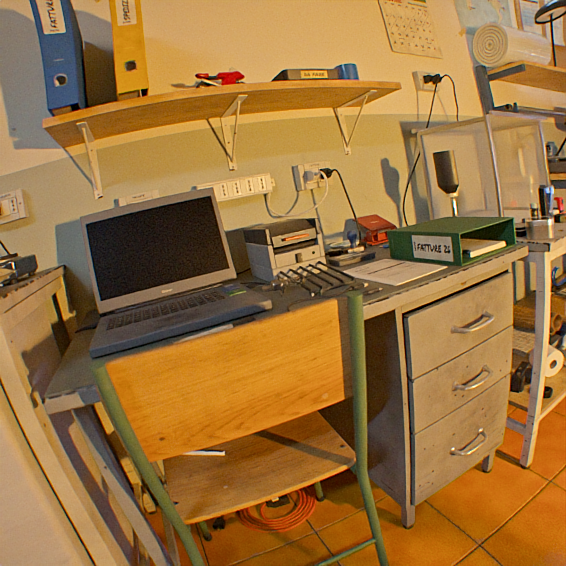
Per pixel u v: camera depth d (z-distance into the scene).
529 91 1.674
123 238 0.808
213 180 1.080
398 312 0.705
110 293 0.781
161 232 0.840
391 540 0.836
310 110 1.174
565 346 1.159
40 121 0.845
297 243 0.990
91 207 0.946
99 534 0.509
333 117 1.210
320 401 0.562
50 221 0.900
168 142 1.012
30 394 0.463
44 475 0.479
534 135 1.134
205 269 0.864
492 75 1.407
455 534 0.795
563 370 1.065
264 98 0.946
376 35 1.242
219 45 1.025
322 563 0.610
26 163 0.846
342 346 0.548
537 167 1.166
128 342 0.583
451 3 1.387
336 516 0.978
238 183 1.075
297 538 0.911
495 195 1.027
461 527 0.811
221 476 0.657
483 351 0.814
